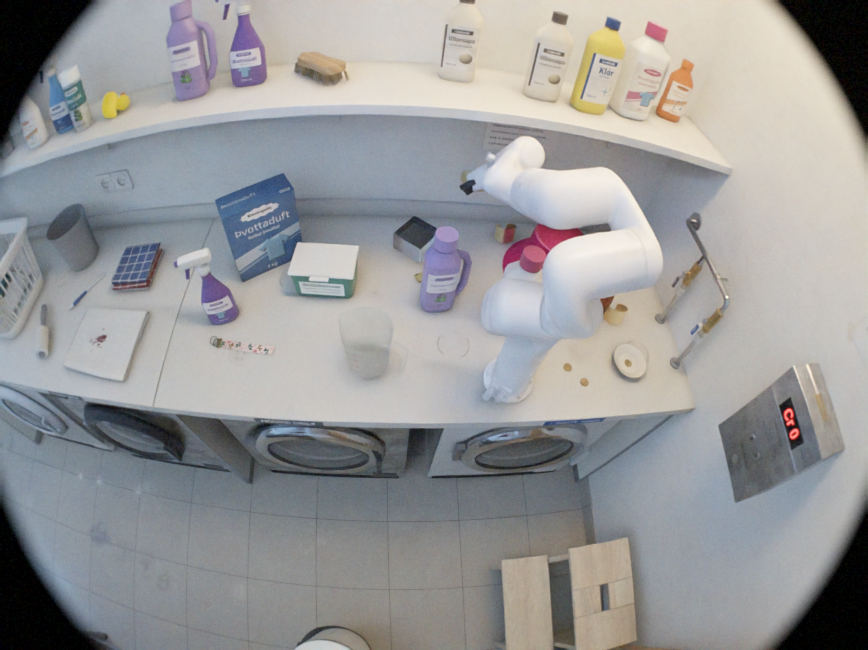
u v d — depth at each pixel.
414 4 0.782
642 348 1.140
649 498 1.227
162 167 1.078
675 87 0.846
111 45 0.683
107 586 1.185
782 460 0.581
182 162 1.080
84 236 1.029
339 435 1.179
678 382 1.085
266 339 1.035
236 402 0.929
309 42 0.841
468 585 1.499
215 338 1.011
